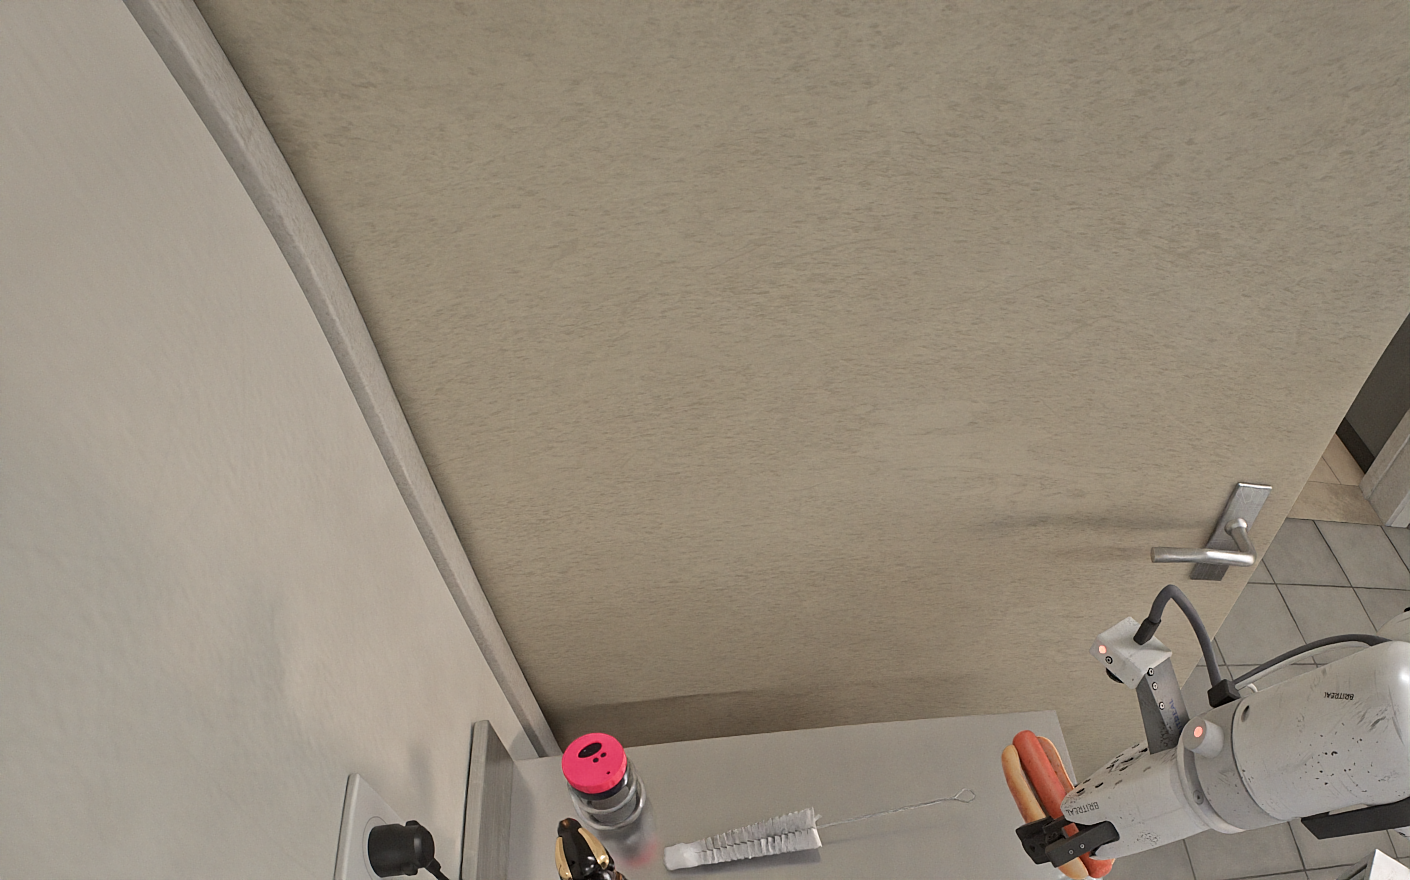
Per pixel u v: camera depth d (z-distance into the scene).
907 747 0.832
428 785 0.641
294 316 0.404
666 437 0.644
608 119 0.391
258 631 0.392
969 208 0.460
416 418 0.582
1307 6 0.373
